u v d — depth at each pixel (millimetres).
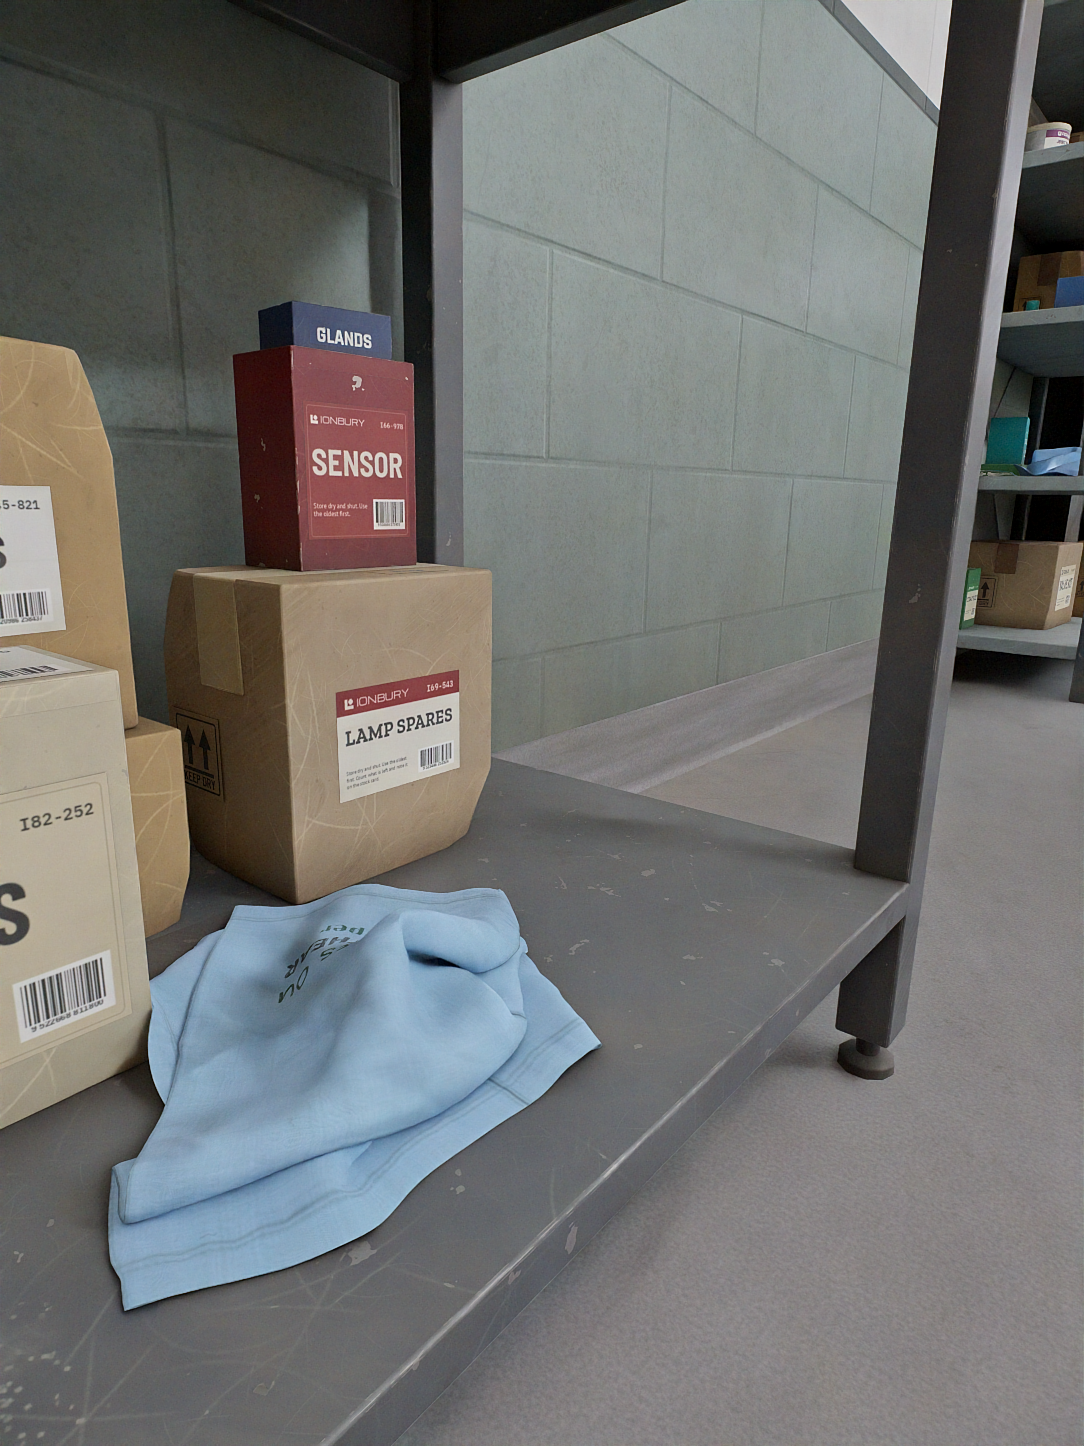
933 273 540
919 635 584
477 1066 380
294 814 551
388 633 583
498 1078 399
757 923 556
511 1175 346
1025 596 2173
